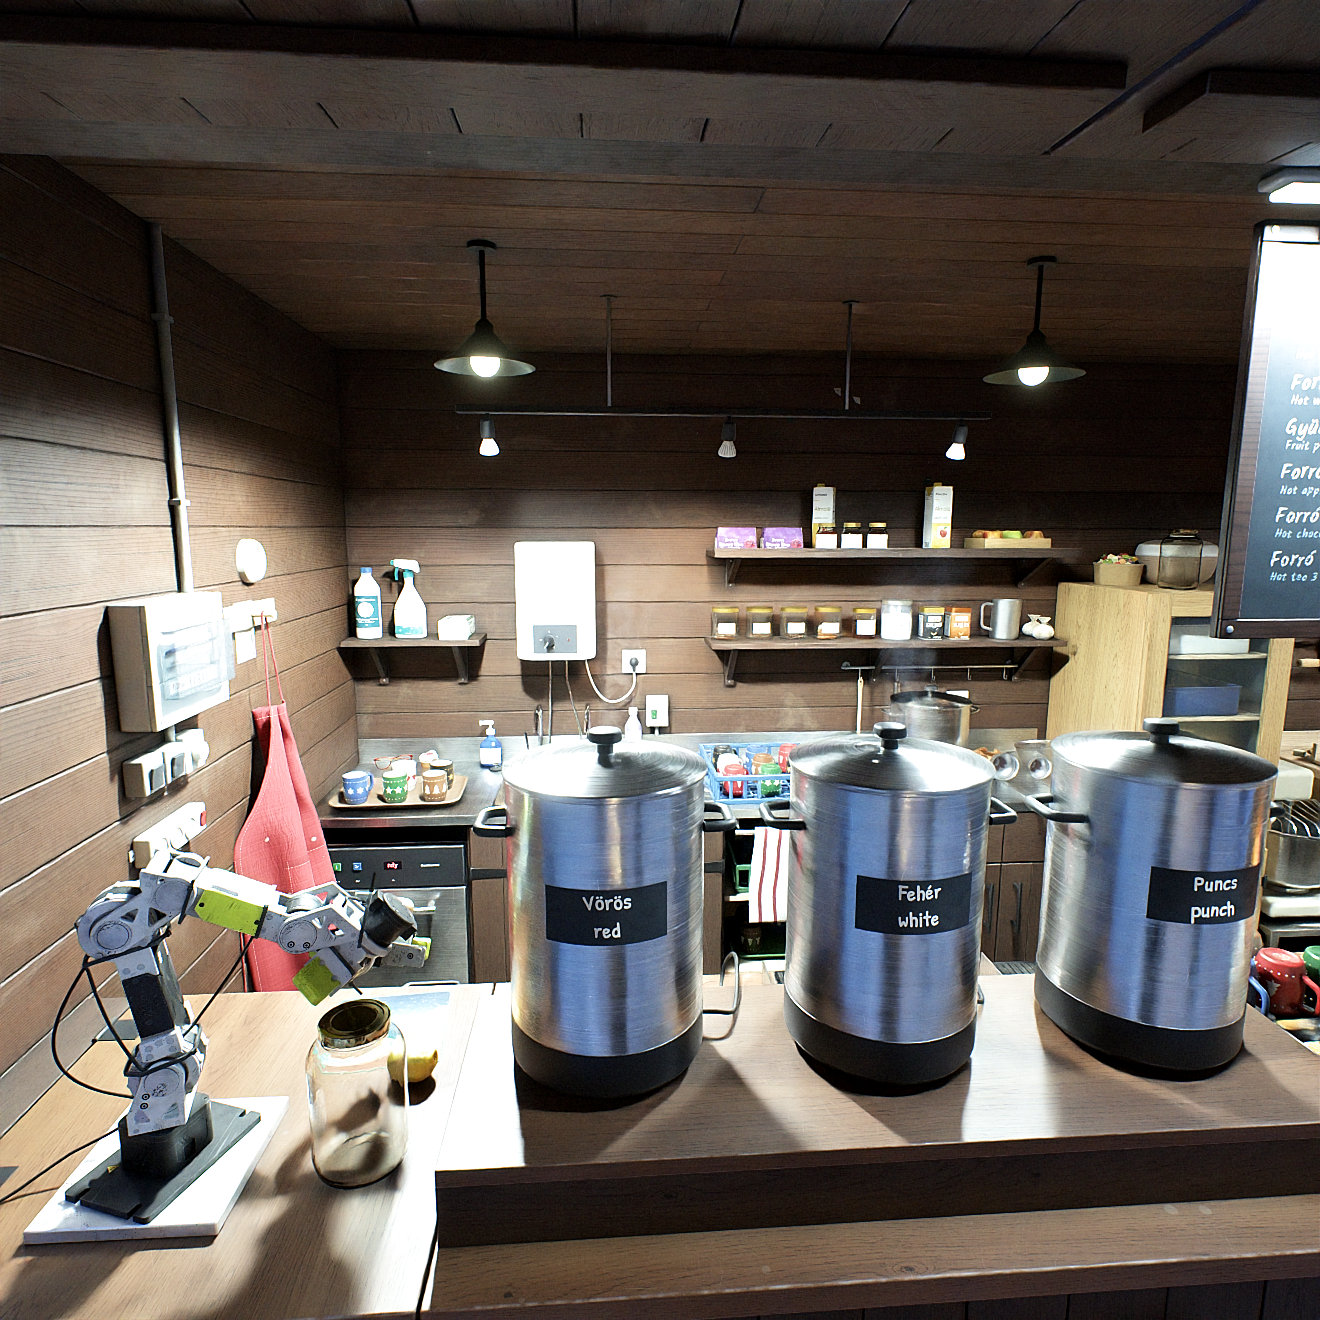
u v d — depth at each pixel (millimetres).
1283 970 1363
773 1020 1197
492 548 2941
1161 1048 1062
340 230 1678
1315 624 933
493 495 2912
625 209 1565
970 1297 906
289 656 2362
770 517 2998
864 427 2972
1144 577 2985
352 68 523
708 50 522
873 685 3129
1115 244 1750
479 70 524
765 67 527
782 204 1537
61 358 1376
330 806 2552
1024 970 1475
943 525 2836
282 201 1528
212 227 1662
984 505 3051
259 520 2164
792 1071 1085
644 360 2878
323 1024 1020
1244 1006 1091
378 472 2871
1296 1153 1000
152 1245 936
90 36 496
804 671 3100
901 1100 1031
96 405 1470
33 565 1303
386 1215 977
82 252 1434
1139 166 776
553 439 2897
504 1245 937
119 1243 938
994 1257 923
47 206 1344
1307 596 932
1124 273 1949
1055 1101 1030
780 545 2803
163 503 1691
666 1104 1023
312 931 1023
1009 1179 975
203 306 1870
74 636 1402
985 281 2015
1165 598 2590
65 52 505
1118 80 544
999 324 2440
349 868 2494
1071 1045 1141
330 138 724
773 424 2946
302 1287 885
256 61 515
